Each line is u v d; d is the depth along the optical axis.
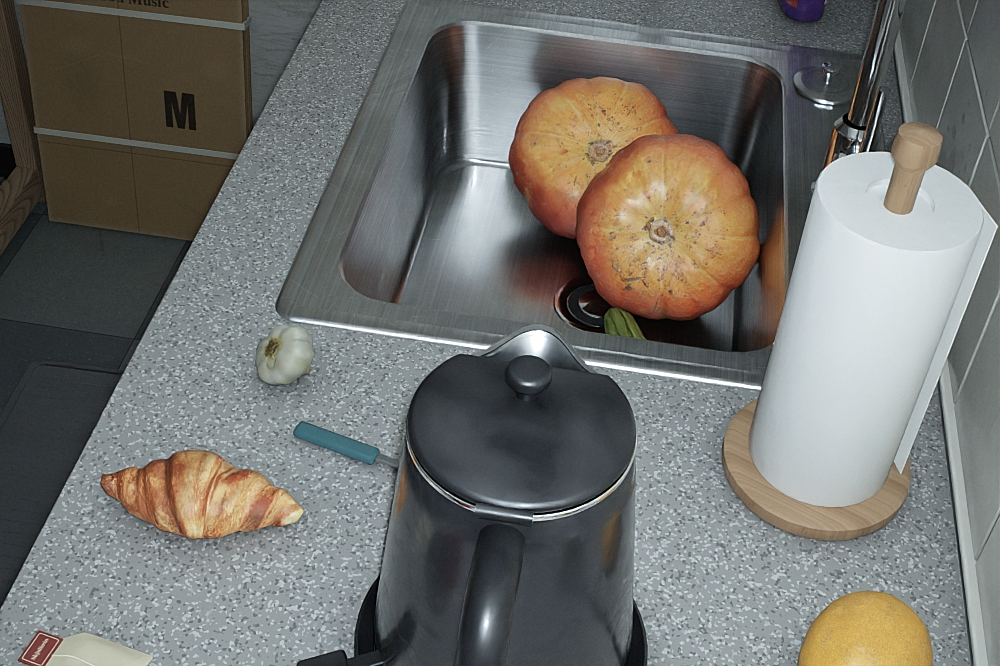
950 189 0.797
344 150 1.209
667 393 1.003
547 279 1.359
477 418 0.665
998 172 0.963
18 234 2.527
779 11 1.457
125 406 0.963
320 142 1.223
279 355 0.963
